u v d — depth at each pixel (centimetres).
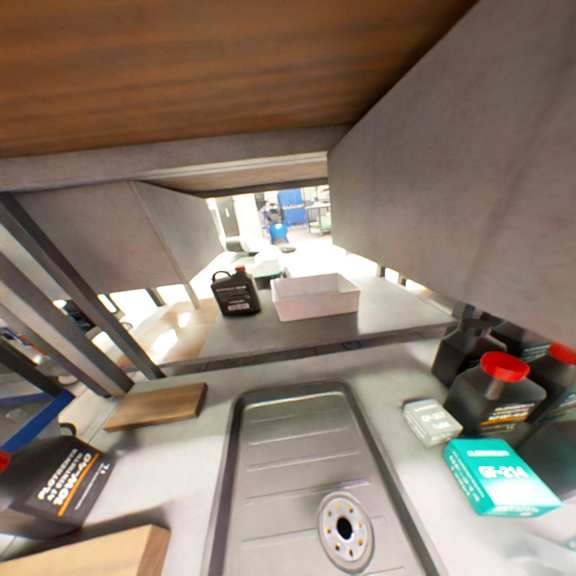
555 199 7.9
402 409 40.6
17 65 12.9
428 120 12.5
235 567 24.3
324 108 23.2
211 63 14.6
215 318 88.0
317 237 403.0
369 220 22.5
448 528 25.5
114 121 20.7
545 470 26.1
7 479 24.0
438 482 29.7
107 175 28.4
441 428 32.1
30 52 12.1
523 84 8.0
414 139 13.9
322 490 30.0
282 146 28.5
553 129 7.5
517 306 10.0
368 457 33.3
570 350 28.7
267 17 11.7
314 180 85.1
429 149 12.9
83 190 38.8
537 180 8.3
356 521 23.5
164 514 29.8
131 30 11.5
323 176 82.0
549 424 25.2
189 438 39.9
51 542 28.3
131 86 16.0
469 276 12.2
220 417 43.5
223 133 26.6
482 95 9.5
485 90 9.3
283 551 25.1
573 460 22.9
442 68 11.0
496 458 26.8
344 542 22.2
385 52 15.6
